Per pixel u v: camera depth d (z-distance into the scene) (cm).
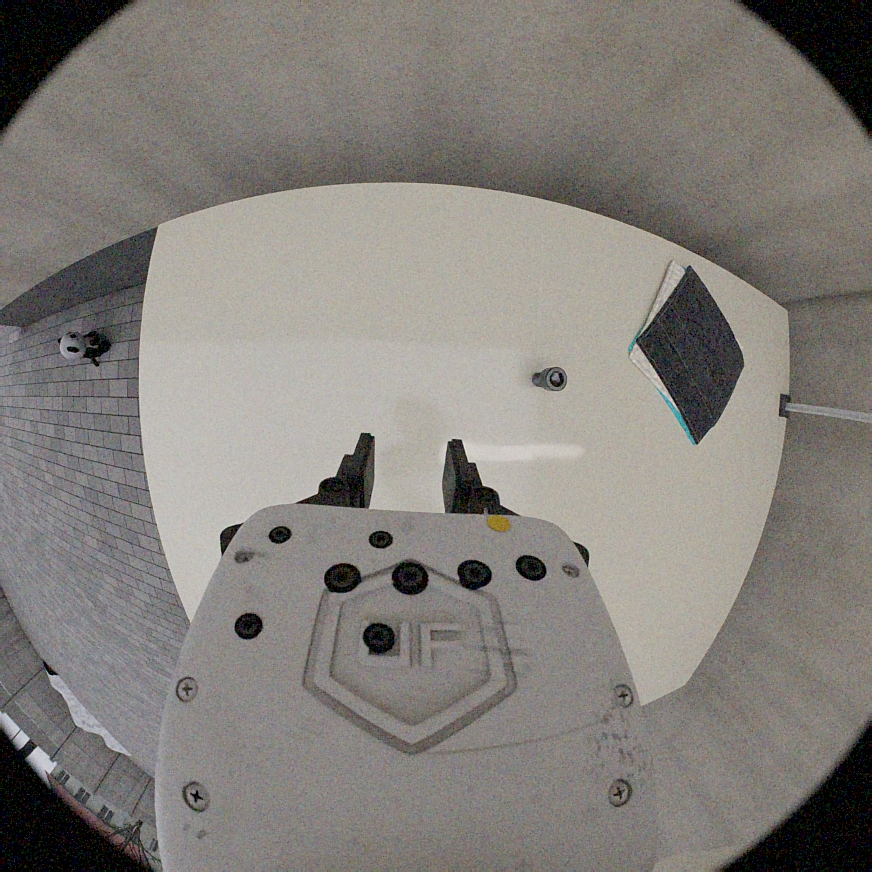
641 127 26.4
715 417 40.0
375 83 26.4
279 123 32.2
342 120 34.6
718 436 43.3
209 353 35.8
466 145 42.3
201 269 33.6
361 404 38.5
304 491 39.7
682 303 36.6
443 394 38.9
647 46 10.6
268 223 33.5
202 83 16.7
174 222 31.4
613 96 22.2
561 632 5.0
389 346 37.6
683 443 42.7
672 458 42.9
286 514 7.3
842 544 31.7
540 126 33.9
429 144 42.6
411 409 39.0
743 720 39.8
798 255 32.8
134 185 33.2
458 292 37.1
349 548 6.6
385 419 39.0
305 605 5.0
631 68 15.5
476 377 38.9
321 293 35.9
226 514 39.5
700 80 11.4
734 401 42.5
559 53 17.3
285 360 36.9
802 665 29.2
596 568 45.0
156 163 30.2
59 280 55.8
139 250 64.2
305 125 34.3
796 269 38.1
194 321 34.8
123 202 36.8
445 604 5.6
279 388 37.4
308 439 38.7
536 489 41.8
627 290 38.2
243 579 5.3
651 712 90.7
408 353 37.9
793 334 56.3
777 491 64.7
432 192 34.5
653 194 43.0
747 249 44.5
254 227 33.4
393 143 42.3
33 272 38.4
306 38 15.1
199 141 29.8
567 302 38.0
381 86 27.2
